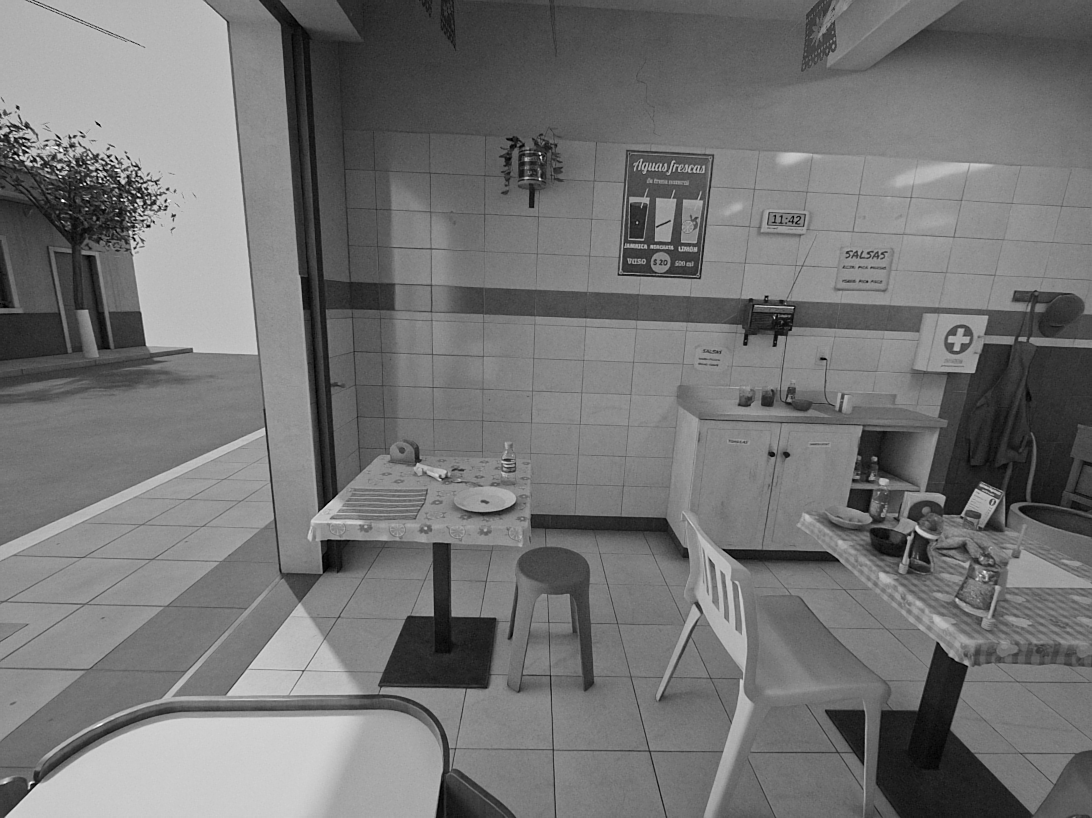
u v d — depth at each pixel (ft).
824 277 9.214
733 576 4.031
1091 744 5.451
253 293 7.173
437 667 6.215
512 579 8.336
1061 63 8.459
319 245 7.171
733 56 8.333
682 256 9.057
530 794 4.666
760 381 9.660
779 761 5.115
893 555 4.632
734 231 8.984
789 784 4.865
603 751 5.154
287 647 6.488
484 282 9.102
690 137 8.618
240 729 3.060
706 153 8.662
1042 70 8.479
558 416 9.738
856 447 8.605
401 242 8.903
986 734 5.542
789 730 5.506
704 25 8.215
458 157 8.591
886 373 9.676
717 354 9.507
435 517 5.107
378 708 3.255
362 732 3.079
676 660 5.634
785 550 9.308
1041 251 9.183
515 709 5.649
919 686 6.244
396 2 8.040
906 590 4.079
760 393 9.662
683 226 8.930
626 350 9.458
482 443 9.842
